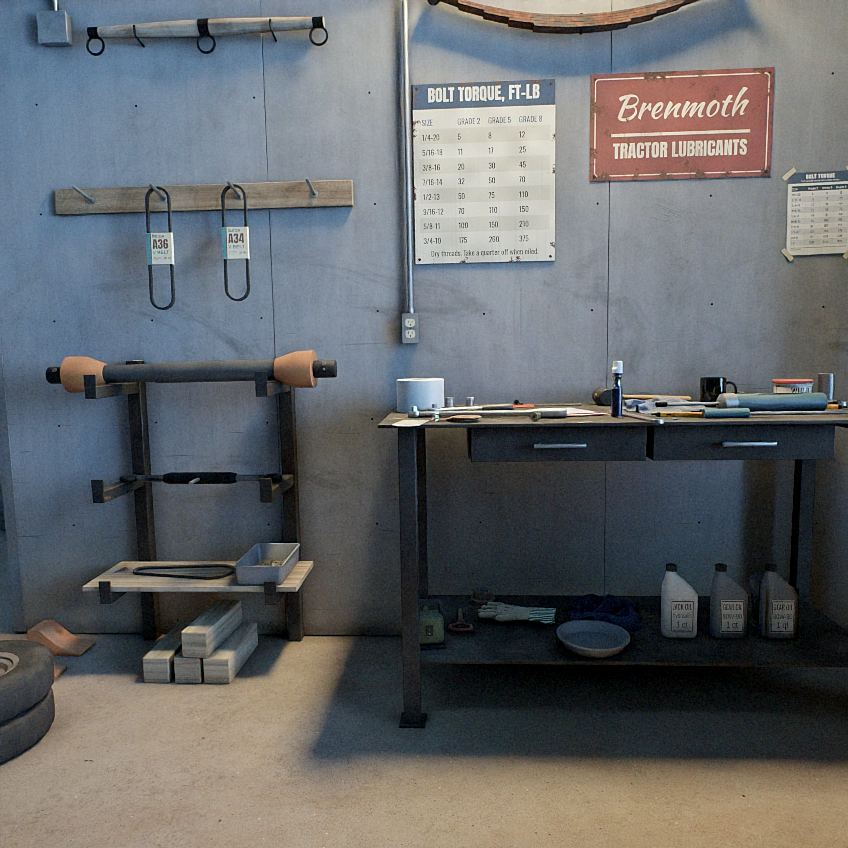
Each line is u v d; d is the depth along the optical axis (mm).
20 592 2644
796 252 2336
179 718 2028
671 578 2047
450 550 2528
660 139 2320
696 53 2285
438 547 2529
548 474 2474
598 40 2298
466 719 1995
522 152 2348
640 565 2493
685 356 2399
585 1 2286
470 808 1608
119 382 2316
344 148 2386
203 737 1925
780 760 1773
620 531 2483
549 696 2118
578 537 2494
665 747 1839
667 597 2049
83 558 2615
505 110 2335
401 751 1841
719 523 2458
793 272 2346
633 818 1565
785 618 2029
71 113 2427
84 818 1597
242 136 2402
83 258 2483
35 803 1653
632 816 1571
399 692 2159
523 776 1725
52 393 2548
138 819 1590
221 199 2349
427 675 2268
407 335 2399
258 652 2464
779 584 2024
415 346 2450
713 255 2355
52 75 2416
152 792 1687
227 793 1678
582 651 1940
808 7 2249
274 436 2517
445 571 2538
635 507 2470
